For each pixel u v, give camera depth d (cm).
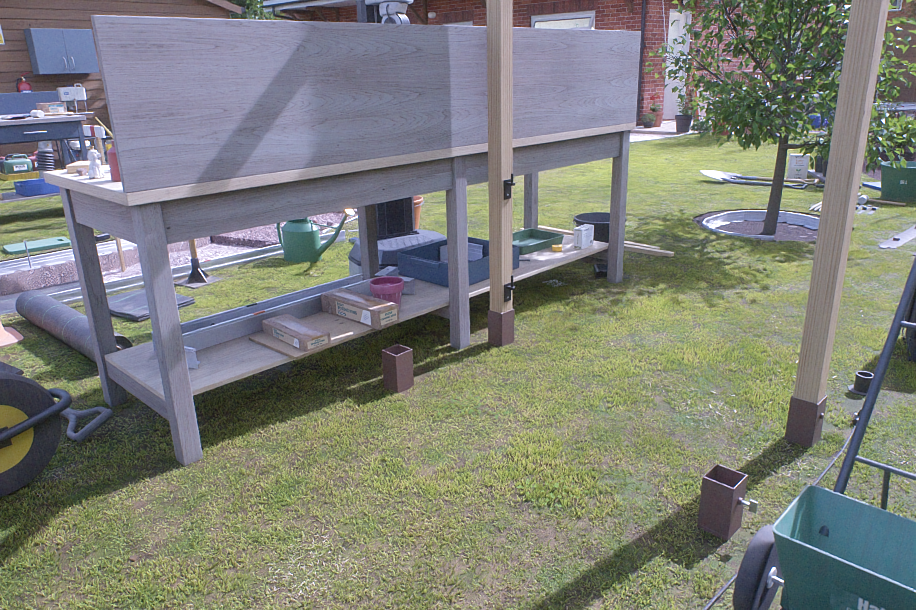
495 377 271.7
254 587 164.5
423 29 245.7
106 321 247.7
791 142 994.3
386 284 290.3
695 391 255.8
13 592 164.2
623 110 348.6
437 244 352.2
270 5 1842.9
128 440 232.3
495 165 277.9
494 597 159.0
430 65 251.5
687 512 187.3
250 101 204.7
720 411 240.3
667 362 281.0
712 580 161.5
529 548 174.9
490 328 302.8
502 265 289.7
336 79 224.3
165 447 227.3
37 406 202.9
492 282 295.6
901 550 136.9
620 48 335.2
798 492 193.6
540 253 367.4
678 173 747.5
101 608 159.3
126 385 240.1
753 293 360.6
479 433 230.7
